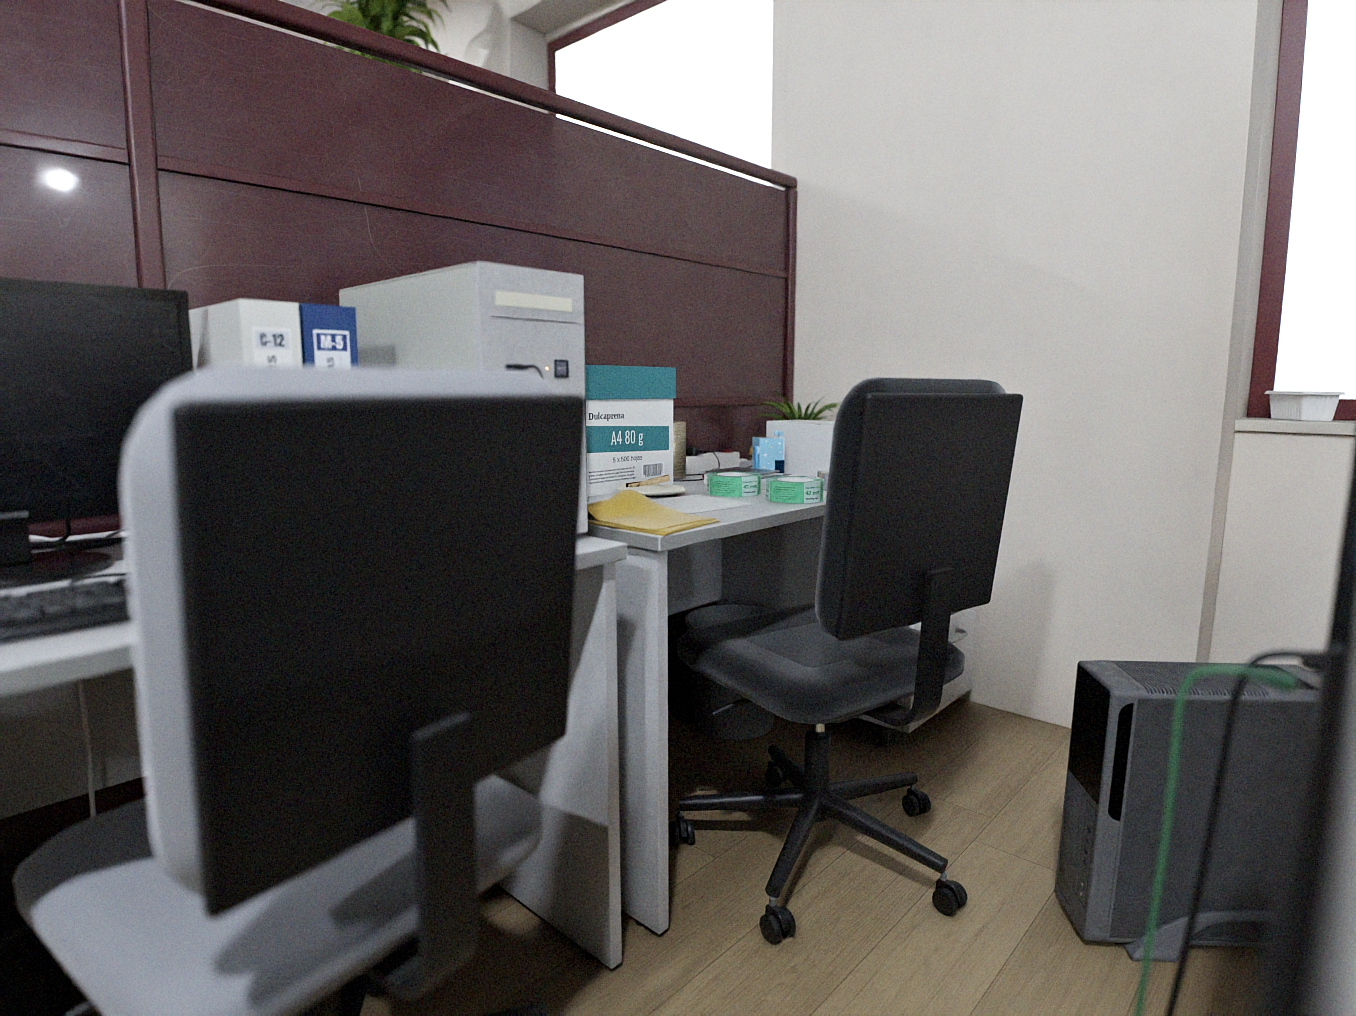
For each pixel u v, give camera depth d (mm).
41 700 1178
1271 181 2123
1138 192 1933
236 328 1001
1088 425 2082
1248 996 1204
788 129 2607
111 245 1242
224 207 1361
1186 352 1905
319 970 688
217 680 539
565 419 785
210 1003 629
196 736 537
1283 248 2124
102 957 674
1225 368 1853
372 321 1222
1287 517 1999
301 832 619
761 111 3273
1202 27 1795
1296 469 1974
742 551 2361
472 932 755
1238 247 1806
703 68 3454
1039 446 2176
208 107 1322
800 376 2692
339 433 582
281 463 548
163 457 505
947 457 1273
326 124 1474
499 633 766
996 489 1373
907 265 2379
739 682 1414
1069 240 2058
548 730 860
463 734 710
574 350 1141
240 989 643
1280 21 2044
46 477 934
